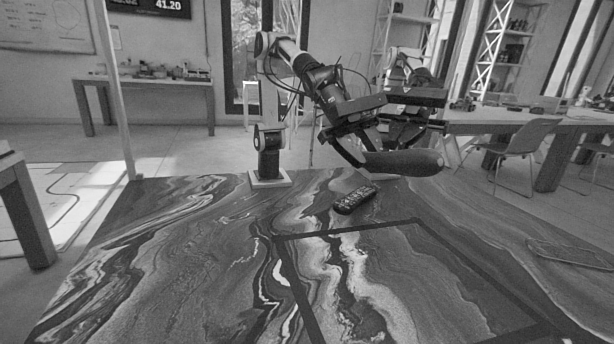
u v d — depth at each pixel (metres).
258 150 0.866
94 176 2.461
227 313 0.441
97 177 2.446
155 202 0.750
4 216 1.810
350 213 0.752
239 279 0.511
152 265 0.529
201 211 0.723
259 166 0.908
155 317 0.426
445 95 0.517
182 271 0.519
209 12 3.990
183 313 0.436
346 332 0.424
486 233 0.719
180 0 3.791
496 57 5.197
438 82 0.639
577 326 0.465
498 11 5.289
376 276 0.543
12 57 3.578
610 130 2.731
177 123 4.446
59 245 1.586
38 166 2.577
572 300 0.519
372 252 0.612
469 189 0.986
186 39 4.039
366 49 4.853
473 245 0.664
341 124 0.559
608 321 0.479
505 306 0.494
